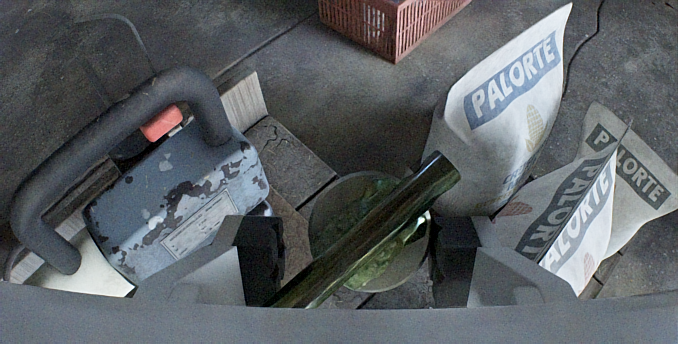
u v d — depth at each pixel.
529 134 1.027
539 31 0.936
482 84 0.920
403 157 1.600
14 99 1.893
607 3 2.001
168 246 0.401
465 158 1.035
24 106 1.860
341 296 0.563
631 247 1.383
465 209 1.203
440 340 0.068
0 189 1.637
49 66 1.978
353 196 0.122
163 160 0.407
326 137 1.656
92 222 0.380
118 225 0.377
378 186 0.118
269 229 0.116
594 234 0.843
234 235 0.113
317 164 0.656
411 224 0.114
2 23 2.254
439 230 0.117
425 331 0.070
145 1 2.146
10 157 1.716
